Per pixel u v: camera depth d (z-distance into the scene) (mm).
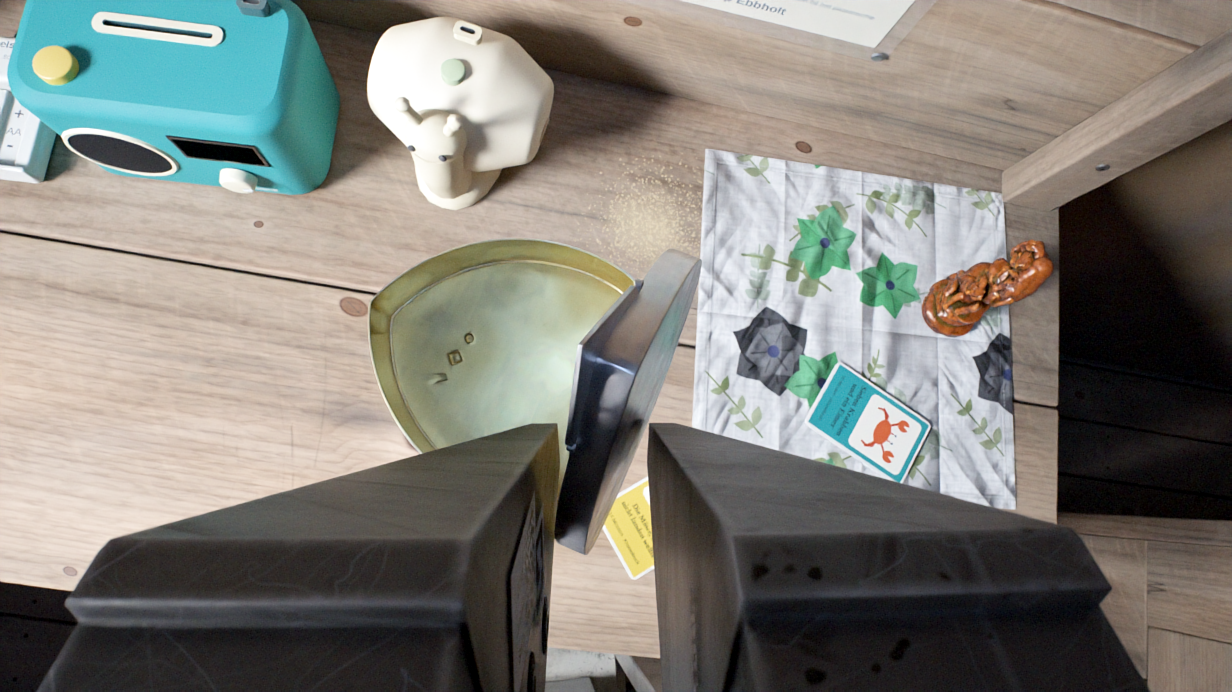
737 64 482
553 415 170
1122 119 450
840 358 515
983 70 451
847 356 516
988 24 410
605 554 462
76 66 362
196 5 382
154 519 419
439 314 171
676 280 111
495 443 103
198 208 457
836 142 549
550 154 506
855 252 533
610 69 508
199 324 444
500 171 492
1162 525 895
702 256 510
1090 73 438
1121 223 770
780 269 519
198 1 382
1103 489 1345
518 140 424
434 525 52
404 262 474
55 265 435
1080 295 1062
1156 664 868
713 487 67
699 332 499
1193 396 1422
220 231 456
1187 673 825
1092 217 768
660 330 104
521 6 451
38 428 417
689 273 115
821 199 536
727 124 535
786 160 538
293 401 445
